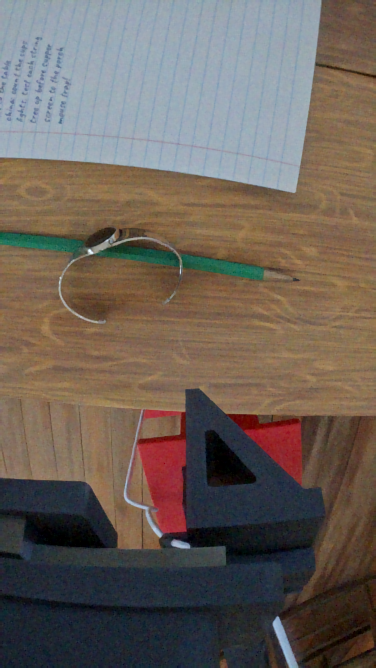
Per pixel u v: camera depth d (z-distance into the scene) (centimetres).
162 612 5.8
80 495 7.3
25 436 114.5
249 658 28.1
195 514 9.4
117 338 23.3
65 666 5.1
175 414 108.5
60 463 116.7
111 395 24.5
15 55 17.7
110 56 17.9
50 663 5.1
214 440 11.6
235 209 20.9
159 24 17.2
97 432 112.6
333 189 20.3
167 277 22.1
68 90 18.5
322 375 23.7
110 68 18.1
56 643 5.4
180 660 5.2
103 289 22.4
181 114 18.9
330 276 21.8
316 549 127.1
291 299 22.3
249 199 20.7
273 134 19.1
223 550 7.0
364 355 23.3
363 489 118.0
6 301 22.8
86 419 111.3
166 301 21.2
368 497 119.1
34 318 23.0
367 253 21.3
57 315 23.0
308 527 9.3
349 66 17.9
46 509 7.0
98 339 23.4
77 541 7.9
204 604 5.6
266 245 21.4
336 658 159.0
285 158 19.5
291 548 10.2
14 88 18.4
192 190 20.6
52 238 21.0
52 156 19.7
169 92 18.5
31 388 24.5
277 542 9.9
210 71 18.1
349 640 144.9
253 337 23.1
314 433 111.1
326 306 22.4
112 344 23.4
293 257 21.6
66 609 5.9
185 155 19.6
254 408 24.5
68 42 17.5
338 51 17.6
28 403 110.4
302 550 10.1
